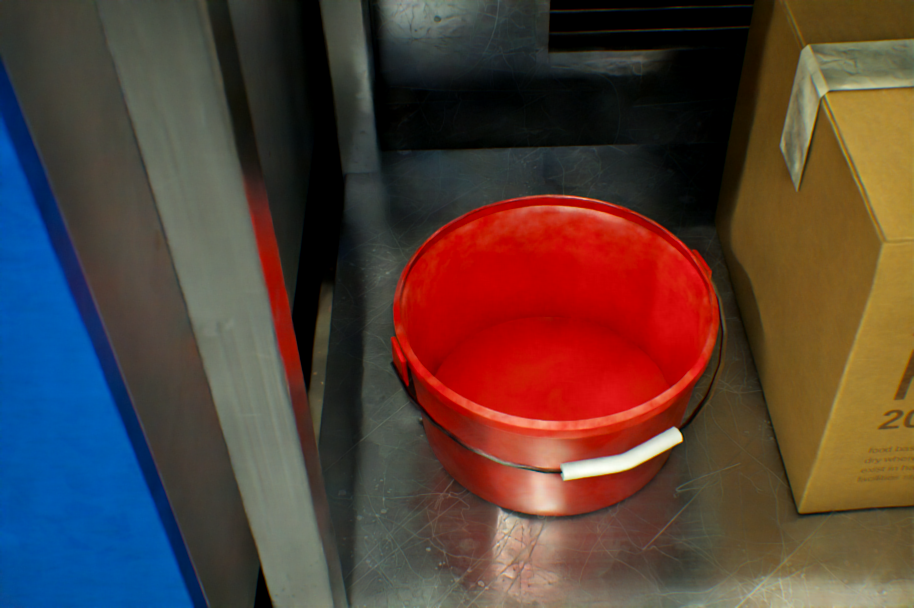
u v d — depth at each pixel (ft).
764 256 2.727
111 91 1.696
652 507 2.615
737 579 2.486
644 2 3.366
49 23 1.456
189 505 2.084
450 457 2.597
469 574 2.507
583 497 2.540
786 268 2.554
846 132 2.172
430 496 2.648
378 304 3.072
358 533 2.585
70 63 1.528
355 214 3.320
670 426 2.507
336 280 3.139
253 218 1.466
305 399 1.863
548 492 2.513
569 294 2.951
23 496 1.838
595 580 2.491
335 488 2.669
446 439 2.544
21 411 1.682
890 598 2.448
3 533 1.915
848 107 2.223
